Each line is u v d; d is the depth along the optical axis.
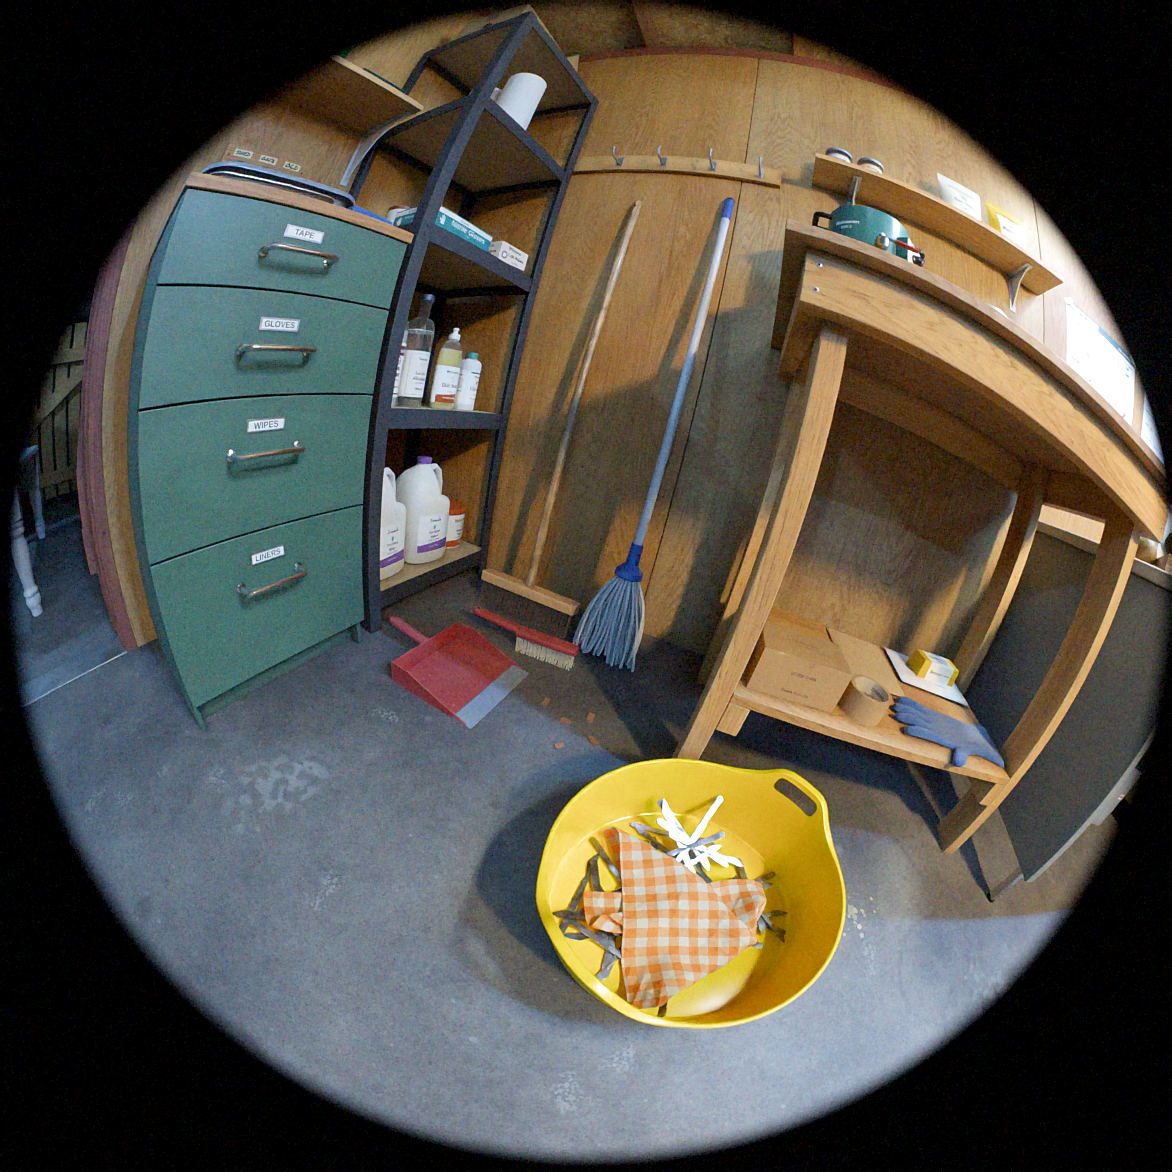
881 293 0.306
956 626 0.815
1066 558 0.455
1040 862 0.242
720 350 0.885
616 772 0.538
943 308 0.272
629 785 0.565
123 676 0.409
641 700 0.906
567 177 0.784
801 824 0.489
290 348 0.397
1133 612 0.208
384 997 0.226
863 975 0.280
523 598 1.142
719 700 0.592
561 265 0.947
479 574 1.291
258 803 0.396
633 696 0.914
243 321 0.322
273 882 0.299
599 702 0.870
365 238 0.425
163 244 0.149
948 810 0.603
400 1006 0.222
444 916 0.366
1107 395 0.323
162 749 0.358
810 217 0.641
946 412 0.640
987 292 0.478
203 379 0.307
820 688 0.561
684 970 0.322
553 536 1.223
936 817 0.588
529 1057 0.200
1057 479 0.441
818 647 0.606
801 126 0.486
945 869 0.440
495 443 1.166
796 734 0.869
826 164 0.469
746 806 0.565
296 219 0.292
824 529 0.921
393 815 0.489
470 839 0.494
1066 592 0.443
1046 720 0.352
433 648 0.880
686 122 0.613
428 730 0.675
